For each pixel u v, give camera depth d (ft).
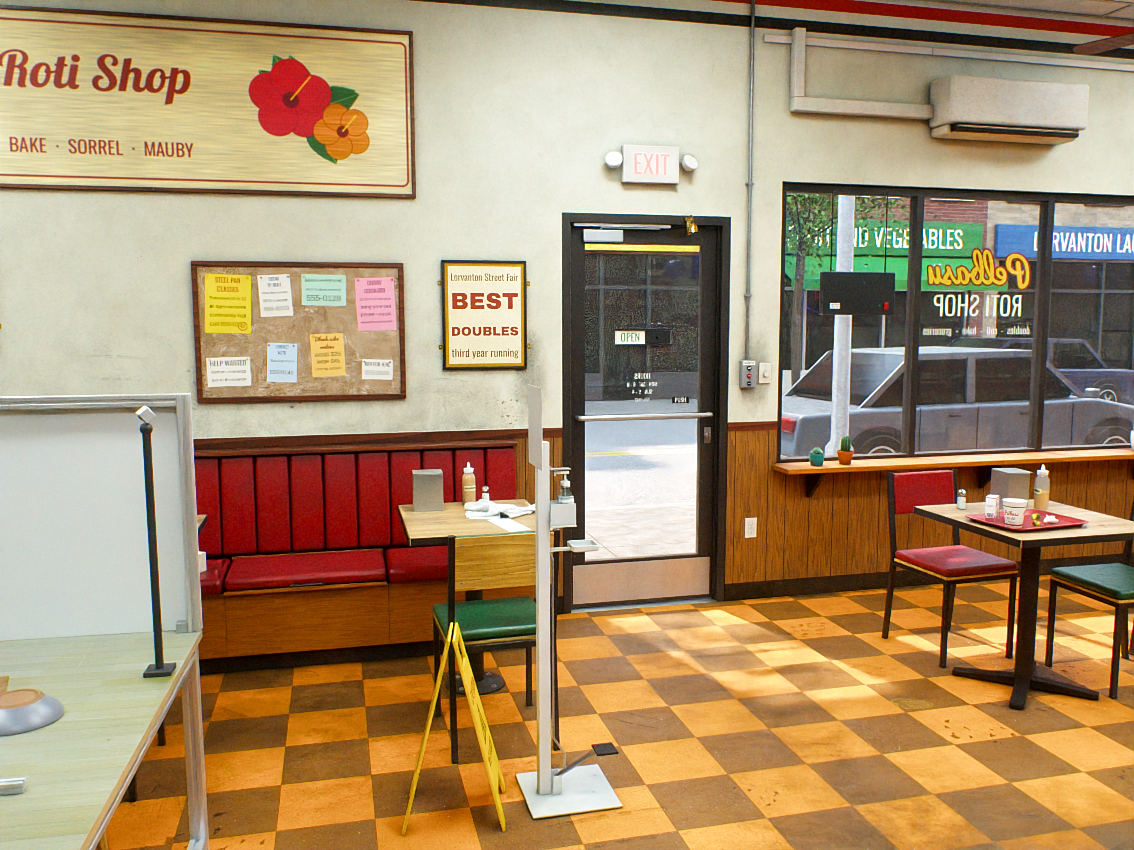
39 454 7.672
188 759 8.030
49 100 13.852
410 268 15.434
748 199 16.661
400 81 15.027
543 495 9.871
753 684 13.462
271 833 9.545
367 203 15.155
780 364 17.372
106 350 14.462
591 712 12.515
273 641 13.913
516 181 15.694
